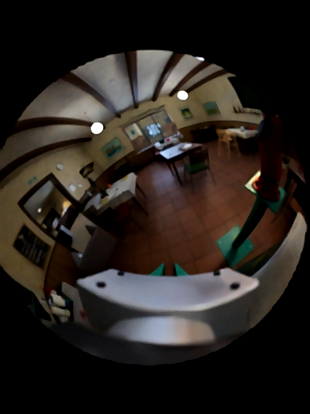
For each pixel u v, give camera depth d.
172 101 2.259
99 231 1.187
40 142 0.639
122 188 1.568
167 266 1.065
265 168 0.144
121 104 1.759
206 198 1.446
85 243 2.535
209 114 2.255
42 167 1.206
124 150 3.961
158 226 1.607
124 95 1.241
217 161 1.923
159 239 1.421
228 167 1.573
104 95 0.849
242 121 0.992
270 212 0.532
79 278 1.333
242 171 1.261
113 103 1.457
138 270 1.205
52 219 5.174
